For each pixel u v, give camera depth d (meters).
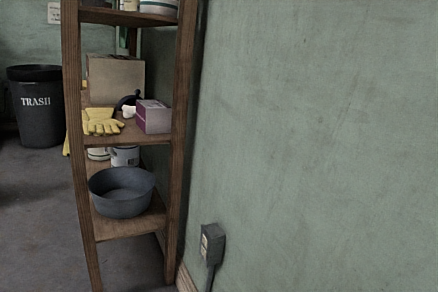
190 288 0.911
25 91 1.761
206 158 0.729
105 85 1.057
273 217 0.481
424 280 0.248
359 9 0.292
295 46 0.395
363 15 0.289
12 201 1.340
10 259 0.988
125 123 0.889
